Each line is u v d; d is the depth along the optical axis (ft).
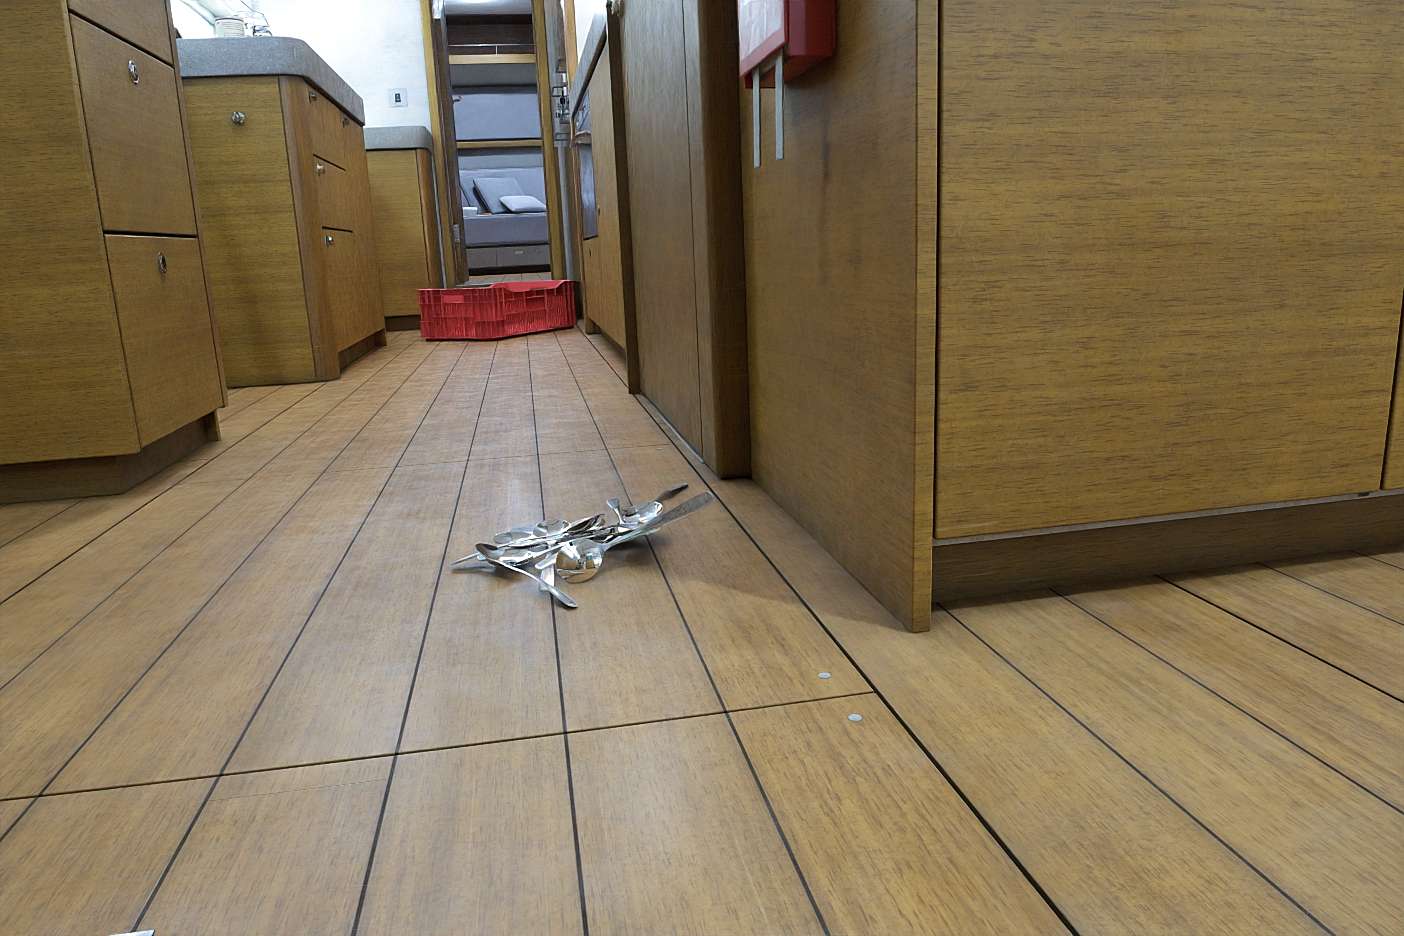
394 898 1.610
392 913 1.572
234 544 3.739
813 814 1.806
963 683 2.311
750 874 1.639
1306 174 2.534
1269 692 2.180
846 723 2.146
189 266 5.451
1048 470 2.583
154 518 4.188
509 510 4.070
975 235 2.390
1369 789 1.777
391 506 4.221
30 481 4.576
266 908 1.592
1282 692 2.176
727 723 2.171
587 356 9.928
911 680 2.340
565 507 4.079
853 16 2.637
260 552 3.620
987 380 2.487
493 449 5.369
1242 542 3.005
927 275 2.390
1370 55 2.492
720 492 4.214
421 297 12.623
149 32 5.049
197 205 5.666
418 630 2.792
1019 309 2.459
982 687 2.285
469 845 1.753
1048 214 2.415
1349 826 1.670
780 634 2.655
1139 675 2.303
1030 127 2.354
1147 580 2.927
